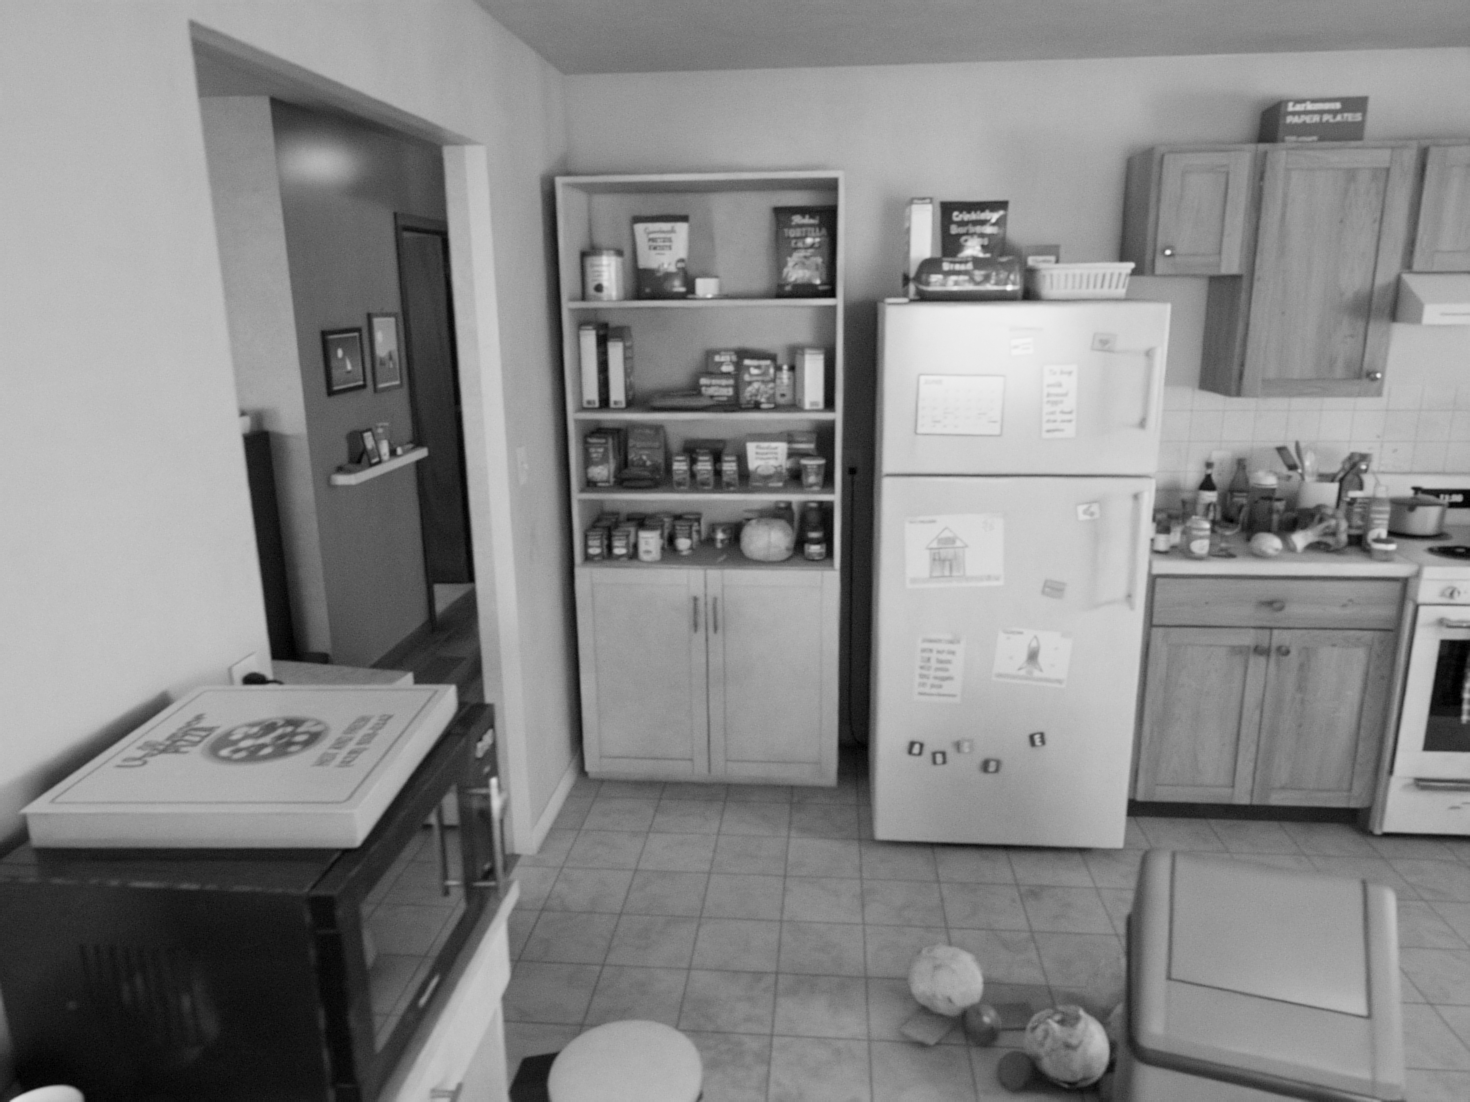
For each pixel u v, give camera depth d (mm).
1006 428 2867
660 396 3422
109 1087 1095
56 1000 1073
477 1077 1607
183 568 1469
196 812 1080
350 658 4481
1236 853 3190
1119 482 2875
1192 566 3071
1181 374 3552
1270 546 3073
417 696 1384
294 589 4262
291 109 3947
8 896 1046
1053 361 2812
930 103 3414
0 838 1149
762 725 3570
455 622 5546
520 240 3030
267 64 1757
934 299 2943
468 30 2583
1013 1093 2246
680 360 3682
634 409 3477
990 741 3095
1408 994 2545
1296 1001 1469
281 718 1316
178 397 1454
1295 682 3171
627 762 3643
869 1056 2359
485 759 1445
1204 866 1582
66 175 1237
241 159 3855
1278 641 3138
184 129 1461
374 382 4668
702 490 3469
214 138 3845
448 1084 1322
